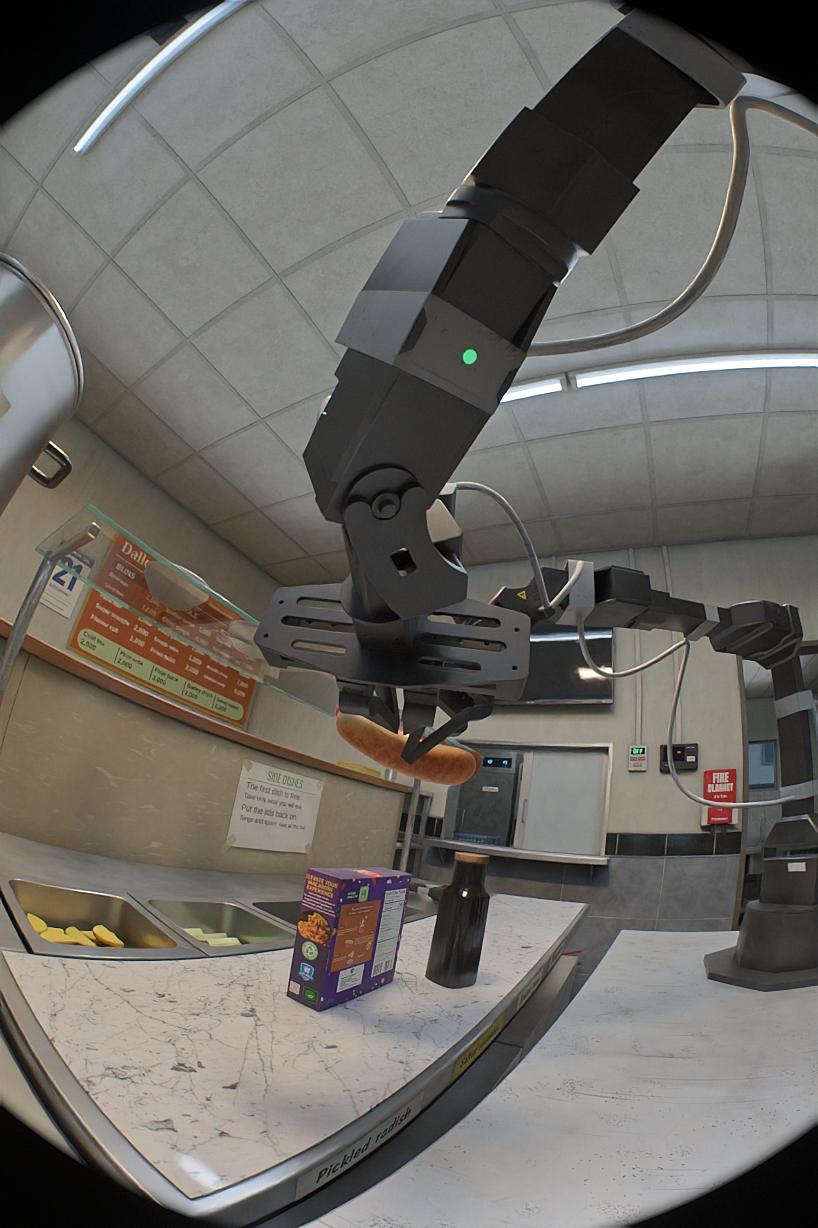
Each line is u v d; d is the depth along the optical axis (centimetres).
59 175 71.0
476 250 9.8
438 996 33.8
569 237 9.7
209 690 305.0
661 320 14.0
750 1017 19.1
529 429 193.2
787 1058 11.1
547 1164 8.1
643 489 210.9
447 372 11.9
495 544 281.2
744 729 180.7
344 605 20.6
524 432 195.4
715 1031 18.7
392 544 15.5
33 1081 6.9
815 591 187.6
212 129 73.8
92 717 54.2
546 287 11.3
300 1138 10.2
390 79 62.2
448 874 216.6
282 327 158.3
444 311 10.6
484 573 299.9
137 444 232.6
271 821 84.5
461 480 233.5
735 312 111.8
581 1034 22.7
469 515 259.4
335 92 66.4
